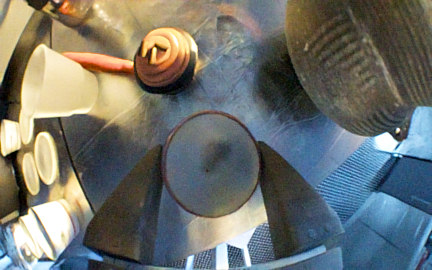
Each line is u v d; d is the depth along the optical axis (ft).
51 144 0.678
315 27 0.254
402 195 2.184
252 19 0.559
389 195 2.700
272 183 0.328
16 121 0.695
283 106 0.578
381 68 0.169
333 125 0.576
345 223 3.566
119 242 0.217
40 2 0.243
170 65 0.409
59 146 0.684
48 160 0.672
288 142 0.586
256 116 0.584
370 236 2.355
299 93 0.573
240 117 0.585
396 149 3.403
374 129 0.271
